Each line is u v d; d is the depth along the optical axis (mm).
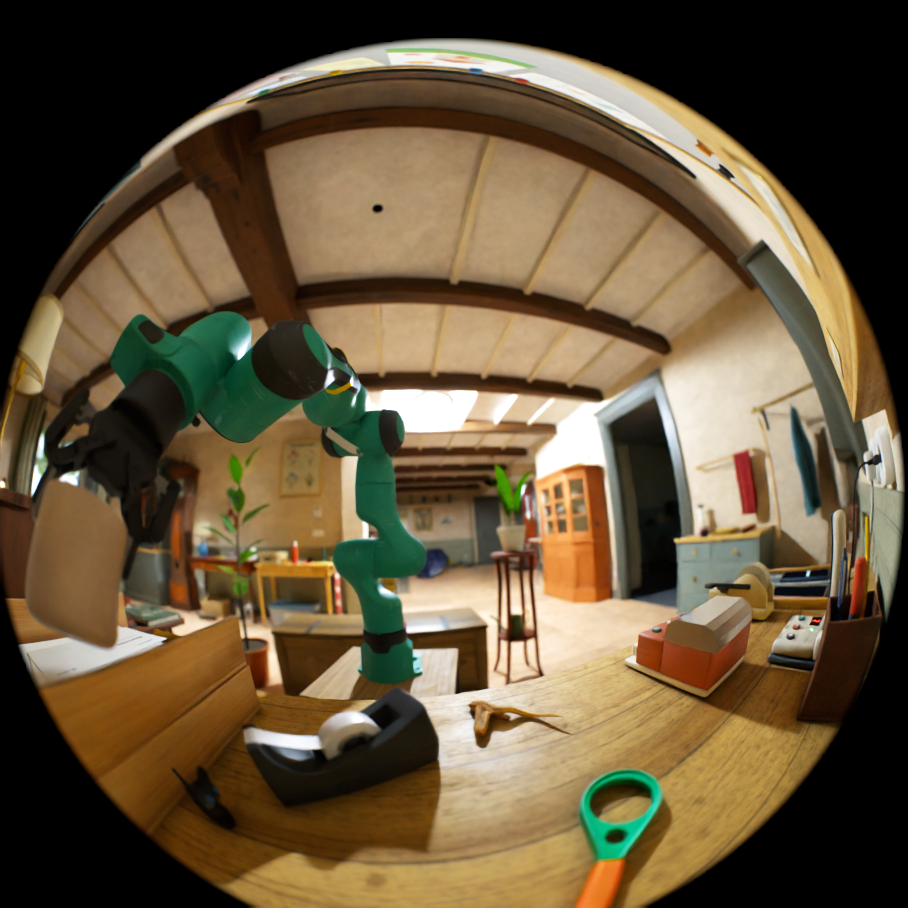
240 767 113
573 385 3206
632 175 498
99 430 84
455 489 9462
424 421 4180
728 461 1570
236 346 238
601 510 3378
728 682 153
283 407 273
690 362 1805
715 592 352
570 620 2651
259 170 437
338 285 1506
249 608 2783
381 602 658
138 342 109
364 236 1186
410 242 1289
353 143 508
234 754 126
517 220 1115
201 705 128
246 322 258
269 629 2561
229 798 70
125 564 98
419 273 1570
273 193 669
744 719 87
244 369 229
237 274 1152
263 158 389
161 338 130
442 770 162
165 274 783
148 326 113
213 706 143
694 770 75
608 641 1902
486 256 1433
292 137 304
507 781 140
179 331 1259
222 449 3263
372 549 682
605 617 2508
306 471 3425
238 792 82
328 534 3361
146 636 170
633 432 4502
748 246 521
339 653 1326
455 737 212
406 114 332
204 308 1301
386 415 623
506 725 225
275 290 1212
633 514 3524
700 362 1686
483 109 345
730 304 1122
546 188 841
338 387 366
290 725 204
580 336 2266
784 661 105
